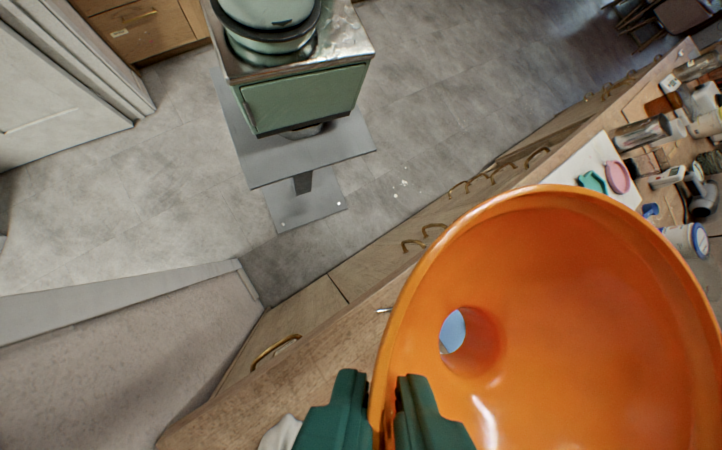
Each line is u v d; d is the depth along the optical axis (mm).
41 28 611
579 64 2180
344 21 336
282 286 1187
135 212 1092
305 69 317
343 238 1303
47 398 211
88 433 228
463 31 1842
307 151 536
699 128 756
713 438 56
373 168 1422
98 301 334
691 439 60
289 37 275
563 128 1026
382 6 1691
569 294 99
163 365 398
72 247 998
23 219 962
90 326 310
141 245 1073
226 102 514
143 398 323
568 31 2259
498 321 115
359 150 566
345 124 570
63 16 646
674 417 65
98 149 1098
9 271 910
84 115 943
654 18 2259
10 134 824
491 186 799
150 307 451
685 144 764
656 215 623
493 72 1829
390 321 53
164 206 1127
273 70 298
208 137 1236
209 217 1167
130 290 410
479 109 1712
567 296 99
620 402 79
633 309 82
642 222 69
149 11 955
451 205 904
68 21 667
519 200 71
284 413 327
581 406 87
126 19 926
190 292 622
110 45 977
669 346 72
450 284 105
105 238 1040
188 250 1118
